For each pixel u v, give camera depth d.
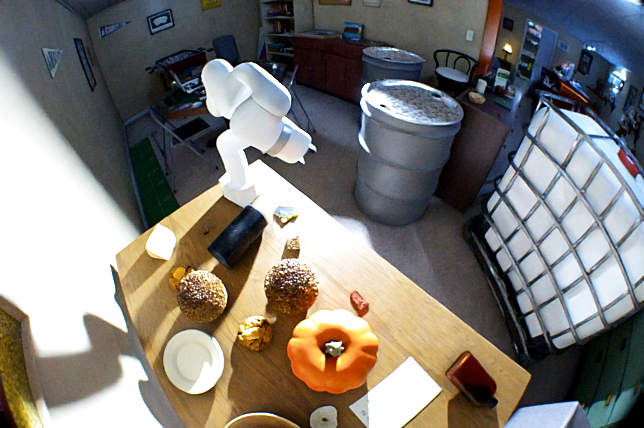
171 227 0.834
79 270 0.473
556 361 0.752
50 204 0.441
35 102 0.422
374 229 1.688
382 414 0.408
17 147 0.288
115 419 0.210
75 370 0.214
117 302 0.608
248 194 0.878
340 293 0.653
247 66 0.400
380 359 0.515
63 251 0.427
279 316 0.612
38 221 0.343
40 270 0.279
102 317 0.459
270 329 0.571
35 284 0.237
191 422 0.380
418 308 0.600
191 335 0.542
